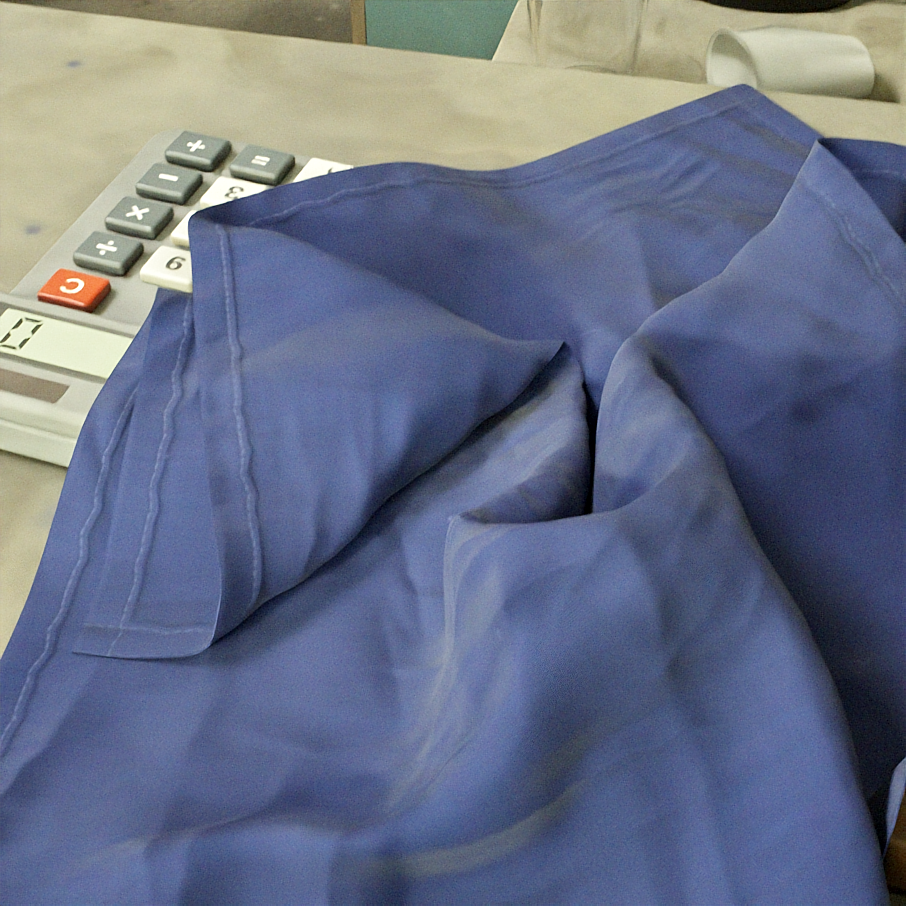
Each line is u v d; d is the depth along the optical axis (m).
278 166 0.642
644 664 0.441
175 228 0.626
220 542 0.513
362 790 0.475
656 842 0.448
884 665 0.504
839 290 0.577
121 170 0.673
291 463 0.531
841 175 0.597
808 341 0.563
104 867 0.458
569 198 0.652
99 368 0.563
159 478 0.535
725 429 0.549
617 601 0.435
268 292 0.570
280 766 0.484
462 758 0.439
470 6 2.314
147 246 0.619
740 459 0.545
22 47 0.730
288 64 0.719
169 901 0.450
